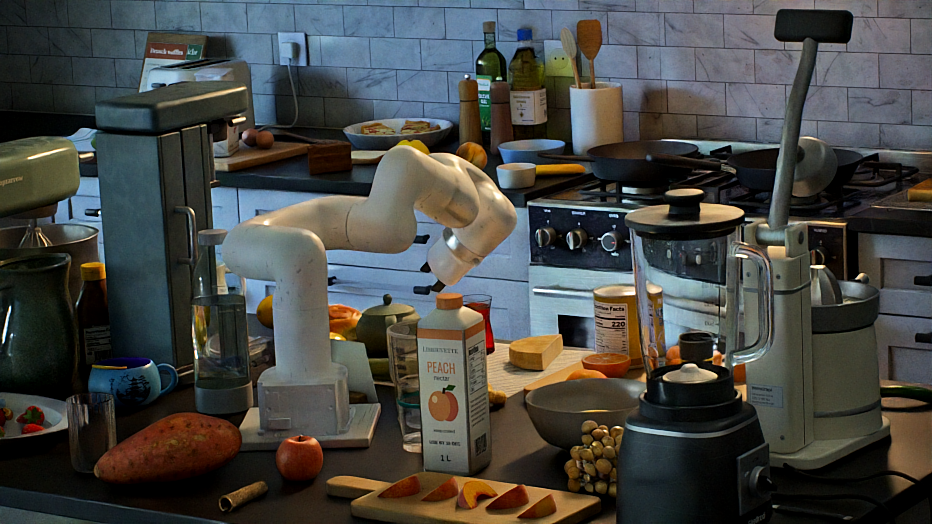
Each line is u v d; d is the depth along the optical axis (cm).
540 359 414.7
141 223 411.2
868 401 362.7
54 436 391.1
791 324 351.6
